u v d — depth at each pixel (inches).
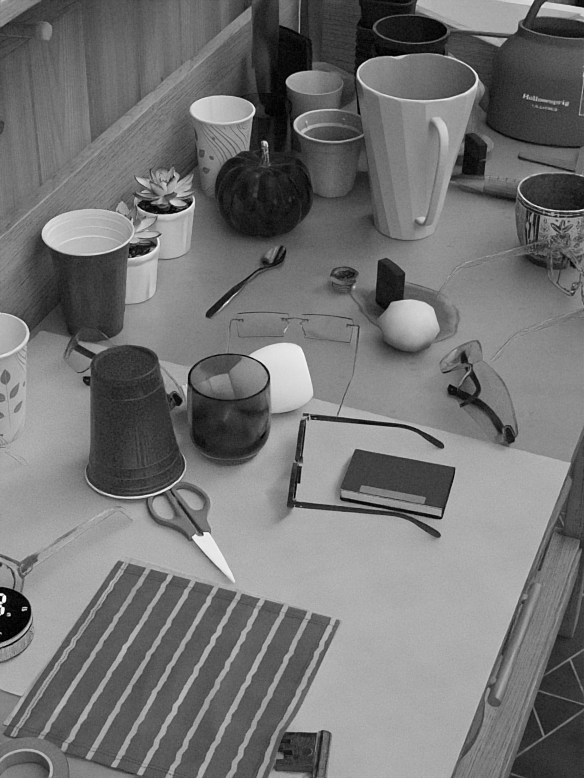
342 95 76.92
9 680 44.30
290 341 59.93
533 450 54.23
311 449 53.94
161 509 50.98
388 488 51.30
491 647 45.81
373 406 56.32
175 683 44.21
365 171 72.58
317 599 47.44
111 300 58.56
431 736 42.80
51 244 58.50
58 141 64.15
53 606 46.94
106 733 42.59
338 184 69.66
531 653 83.98
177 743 42.30
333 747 42.40
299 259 65.39
